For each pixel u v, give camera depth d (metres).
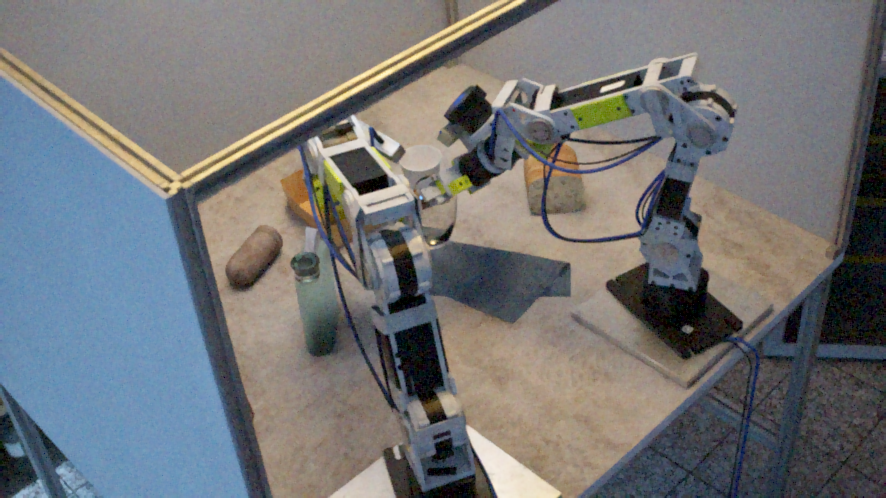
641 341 1.828
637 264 1.971
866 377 2.719
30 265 1.290
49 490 2.183
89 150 0.936
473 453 1.588
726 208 2.095
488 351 1.855
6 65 1.040
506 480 1.632
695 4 1.970
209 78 2.094
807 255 1.981
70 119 0.958
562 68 2.312
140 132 2.035
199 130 2.131
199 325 0.943
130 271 1.011
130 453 1.376
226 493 1.138
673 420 1.777
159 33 1.972
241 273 1.982
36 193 1.123
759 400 2.691
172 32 1.991
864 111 1.788
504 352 1.851
